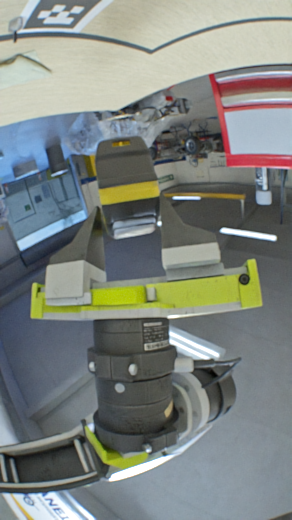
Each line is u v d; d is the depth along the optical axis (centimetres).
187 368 11.5
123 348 11.0
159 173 1000.6
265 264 385.7
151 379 10.8
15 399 180.4
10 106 26.1
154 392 10.4
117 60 22.7
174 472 114.6
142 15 9.9
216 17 9.2
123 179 13.9
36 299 15.7
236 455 114.2
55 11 5.6
